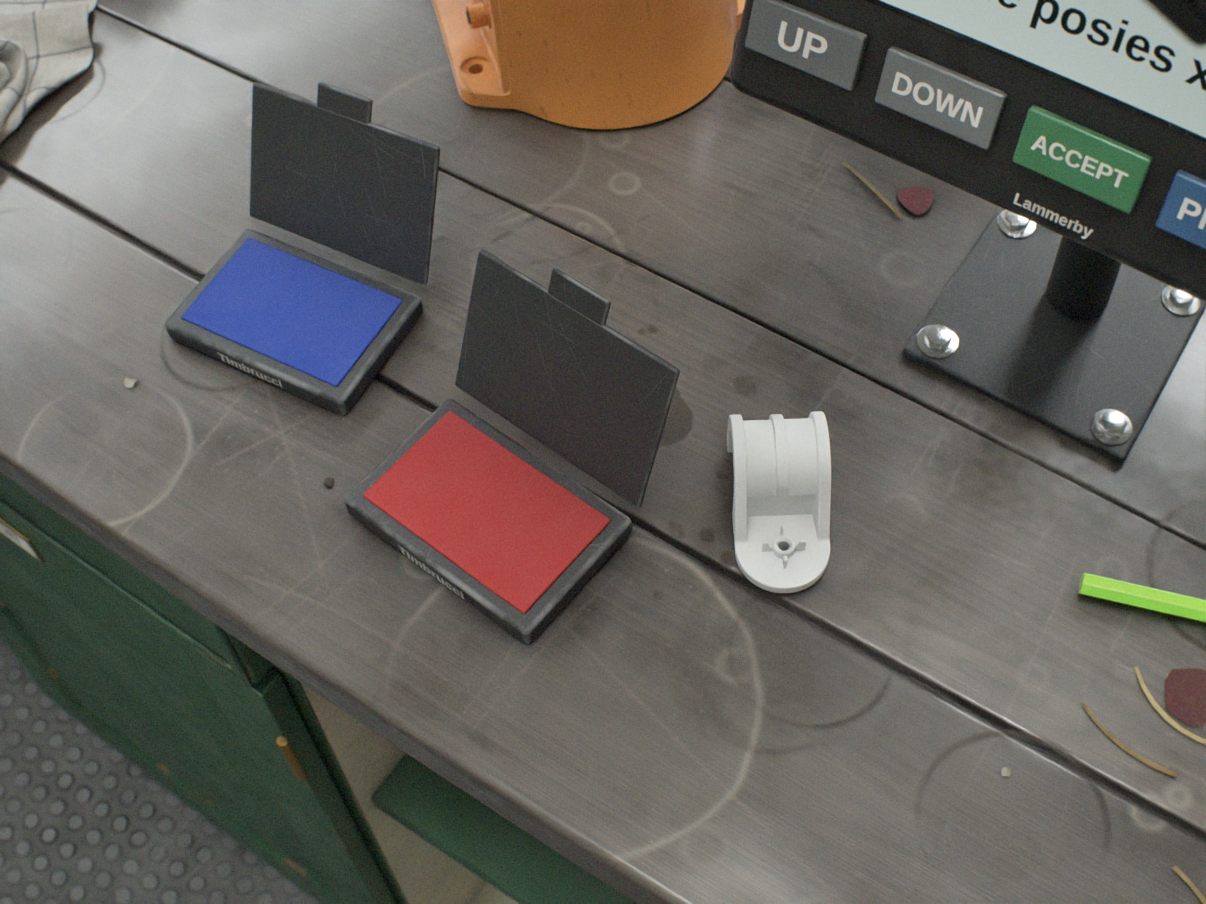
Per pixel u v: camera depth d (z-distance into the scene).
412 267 0.740
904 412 0.710
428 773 1.061
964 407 0.711
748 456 0.655
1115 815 0.594
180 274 0.776
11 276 0.780
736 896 0.582
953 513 0.678
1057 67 0.532
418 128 0.830
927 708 0.625
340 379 0.715
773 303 0.750
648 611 0.655
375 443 0.710
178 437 0.716
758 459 0.655
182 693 1.028
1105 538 0.667
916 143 0.583
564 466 0.699
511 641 0.649
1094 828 0.591
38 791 1.588
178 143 0.832
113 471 0.706
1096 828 0.591
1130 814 0.594
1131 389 0.706
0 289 0.775
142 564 0.695
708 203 0.790
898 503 0.682
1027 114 0.546
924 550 0.668
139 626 0.941
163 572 0.680
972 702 0.626
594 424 0.661
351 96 0.706
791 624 0.649
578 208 0.791
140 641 1.003
